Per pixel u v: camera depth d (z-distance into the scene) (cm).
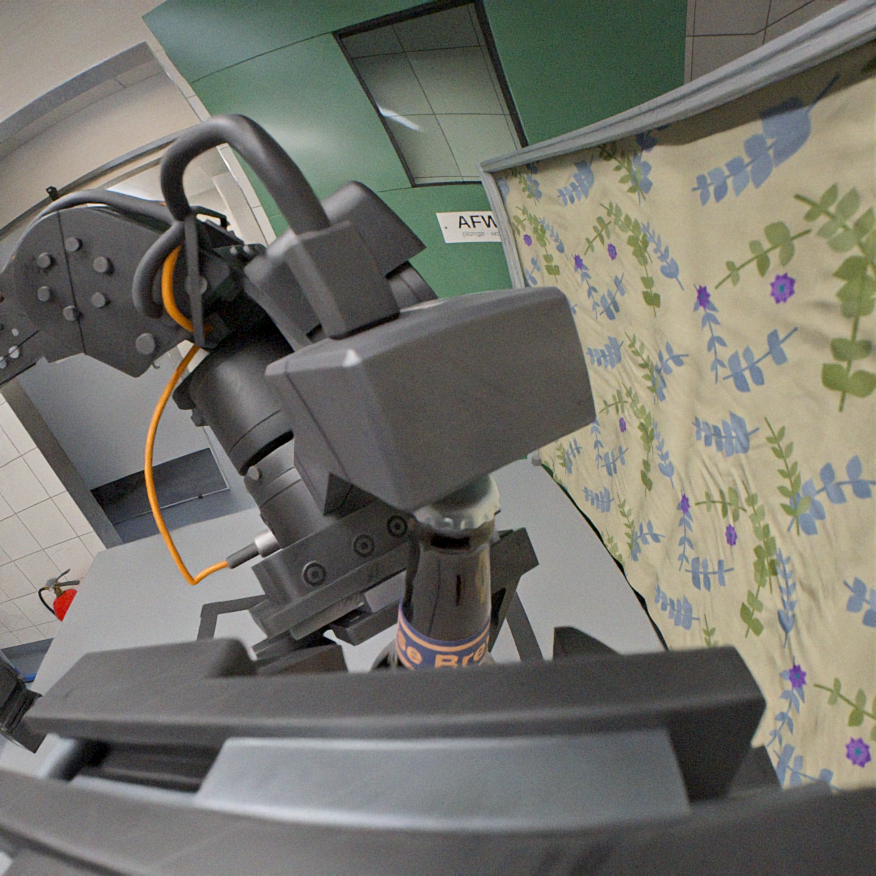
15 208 133.4
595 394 39.5
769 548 13.5
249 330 13.1
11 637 229.6
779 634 13.8
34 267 10.9
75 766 5.7
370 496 14.1
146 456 16.3
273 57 22.5
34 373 216.9
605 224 14.8
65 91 36.6
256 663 8.2
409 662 12.3
